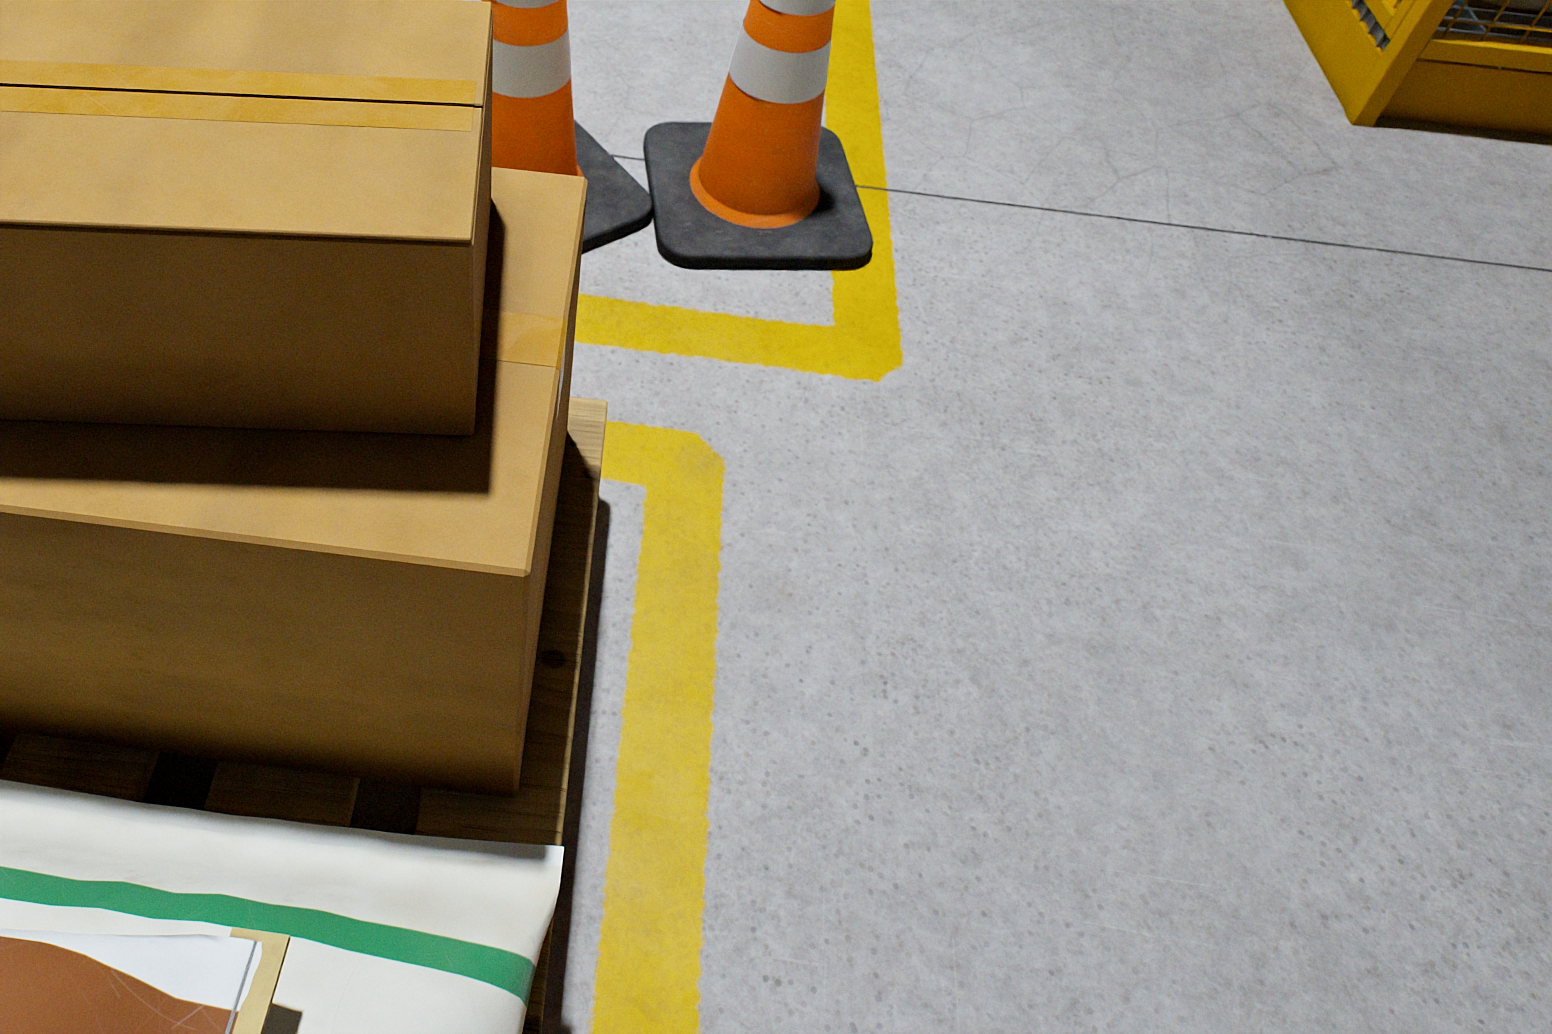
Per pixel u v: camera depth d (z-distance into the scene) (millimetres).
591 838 967
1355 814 1011
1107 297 1452
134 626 731
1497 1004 910
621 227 1475
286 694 772
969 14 1905
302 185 615
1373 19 1729
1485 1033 896
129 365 660
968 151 1648
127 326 638
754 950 913
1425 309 1463
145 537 657
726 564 1158
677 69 1756
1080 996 901
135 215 592
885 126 1680
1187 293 1464
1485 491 1265
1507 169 1677
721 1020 879
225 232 590
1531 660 1124
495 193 863
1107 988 906
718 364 1344
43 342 647
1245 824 1000
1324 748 1052
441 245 596
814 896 944
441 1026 629
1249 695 1085
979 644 1109
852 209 1514
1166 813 1004
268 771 855
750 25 1355
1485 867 984
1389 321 1445
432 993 643
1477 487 1269
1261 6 1966
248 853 757
